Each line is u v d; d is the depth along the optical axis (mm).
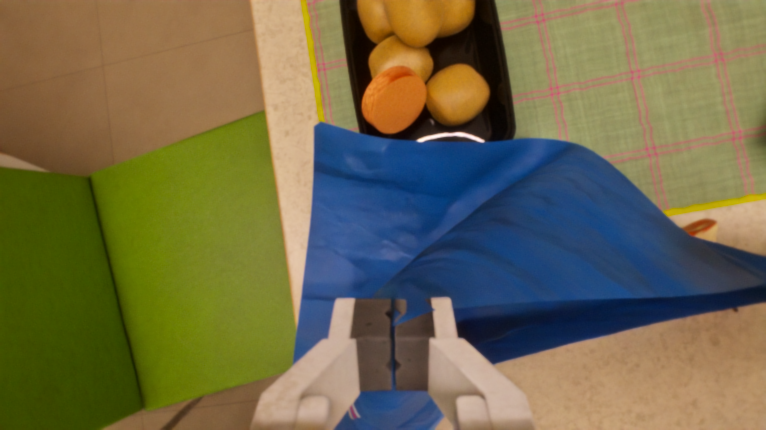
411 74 325
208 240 699
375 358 104
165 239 709
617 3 363
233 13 1225
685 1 354
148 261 711
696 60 351
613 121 357
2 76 1319
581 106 362
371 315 108
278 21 405
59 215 661
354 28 367
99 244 708
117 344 682
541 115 366
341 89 390
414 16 307
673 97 352
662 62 354
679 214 347
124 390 669
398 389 109
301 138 395
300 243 389
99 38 1280
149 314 705
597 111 360
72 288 644
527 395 355
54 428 563
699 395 337
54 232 645
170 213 711
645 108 354
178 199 710
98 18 1285
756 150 341
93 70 1276
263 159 694
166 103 1236
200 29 1236
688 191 346
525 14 373
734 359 335
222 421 1156
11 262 578
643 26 356
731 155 343
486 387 86
